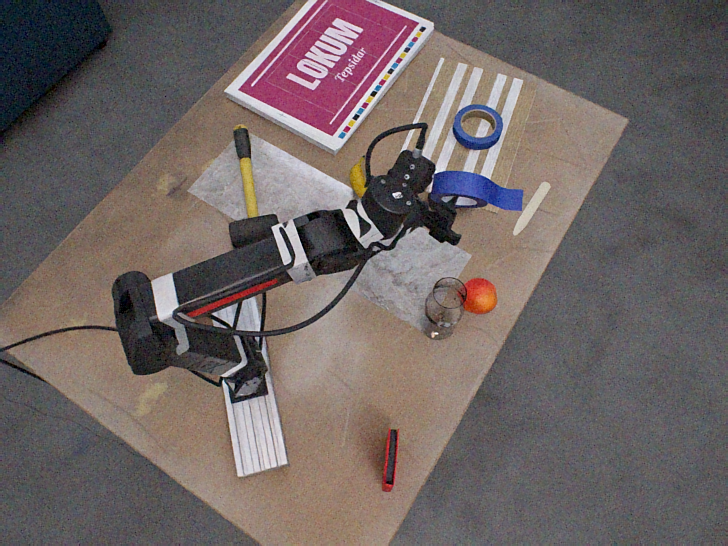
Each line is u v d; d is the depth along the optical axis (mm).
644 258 2146
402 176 753
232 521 992
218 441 1048
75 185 2298
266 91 1362
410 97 1380
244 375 937
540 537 1753
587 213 2229
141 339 635
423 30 1442
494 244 1213
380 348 1120
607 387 1945
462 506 1792
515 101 1368
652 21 2656
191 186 1278
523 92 1380
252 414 1043
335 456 1036
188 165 1302
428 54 1438
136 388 1090
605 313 2056
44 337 1133
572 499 1798
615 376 1960
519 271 1187
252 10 2700
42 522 1779
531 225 1232
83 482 1828
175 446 1045
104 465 1849
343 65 1395
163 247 1215
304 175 1288
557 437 1877
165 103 2470
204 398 1081
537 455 1854
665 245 2168
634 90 2484
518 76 1406
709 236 2183
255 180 1283
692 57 2562
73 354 1118
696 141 2369
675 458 1846
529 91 1381
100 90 2503
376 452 1038
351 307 1156
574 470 1834
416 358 1111
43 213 2245
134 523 1776
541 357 1990
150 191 1274
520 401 1927
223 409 1072
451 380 1093
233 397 1045
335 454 1037
